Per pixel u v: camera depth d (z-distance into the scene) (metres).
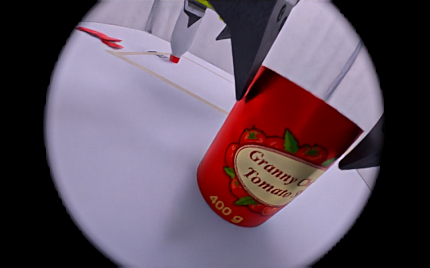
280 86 0.078
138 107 0.186
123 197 0.093
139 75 0.270
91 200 0.081
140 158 0.126
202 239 0.095
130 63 0.300
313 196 0.200
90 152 0.107
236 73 0.084
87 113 0.136
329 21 0.681
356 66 0.680
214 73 0.658
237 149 0.098
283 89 0.077
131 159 0.121
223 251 0.093
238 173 0.098
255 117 0.089
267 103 0.083
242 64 0.077
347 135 0.071
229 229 0.109
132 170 0.113
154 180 0.116
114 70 0.240
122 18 0.658
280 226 0.132
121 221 0.081
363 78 0.601
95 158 0.105
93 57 0.245
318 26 0.706
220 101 0.362
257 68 0.087
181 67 0.470
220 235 0.102
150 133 0.158
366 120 0.511
